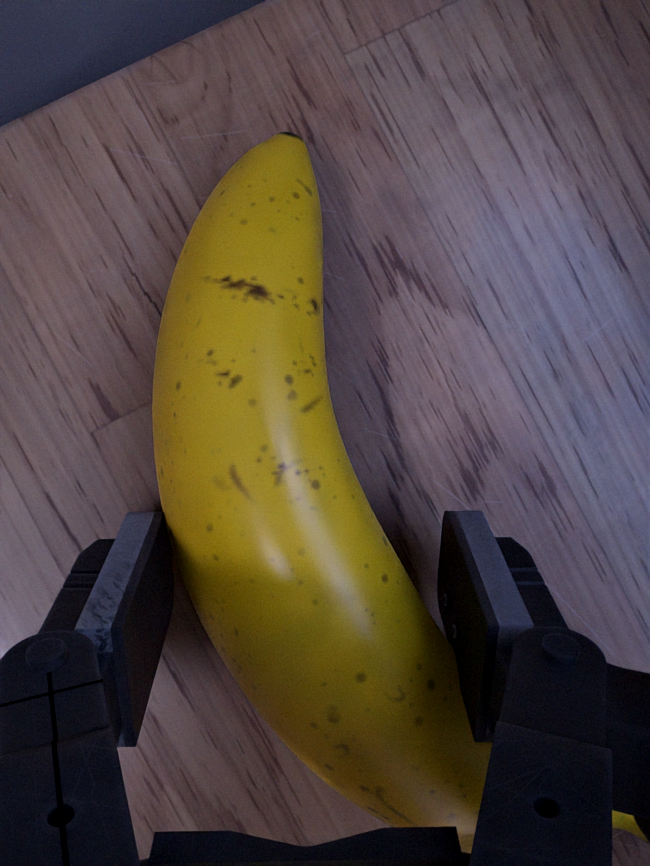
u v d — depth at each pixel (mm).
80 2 170
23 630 151
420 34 160
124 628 106
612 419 161
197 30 203
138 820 152
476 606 114
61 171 154
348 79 159
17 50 175
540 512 159
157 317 154
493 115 161
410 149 159
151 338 154
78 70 194
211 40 157
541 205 161
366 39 159
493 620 107
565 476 160
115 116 155
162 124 155
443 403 158
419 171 159
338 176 158
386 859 73
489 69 161
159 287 155
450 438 158
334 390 157
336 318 157
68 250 153
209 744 153
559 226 161
